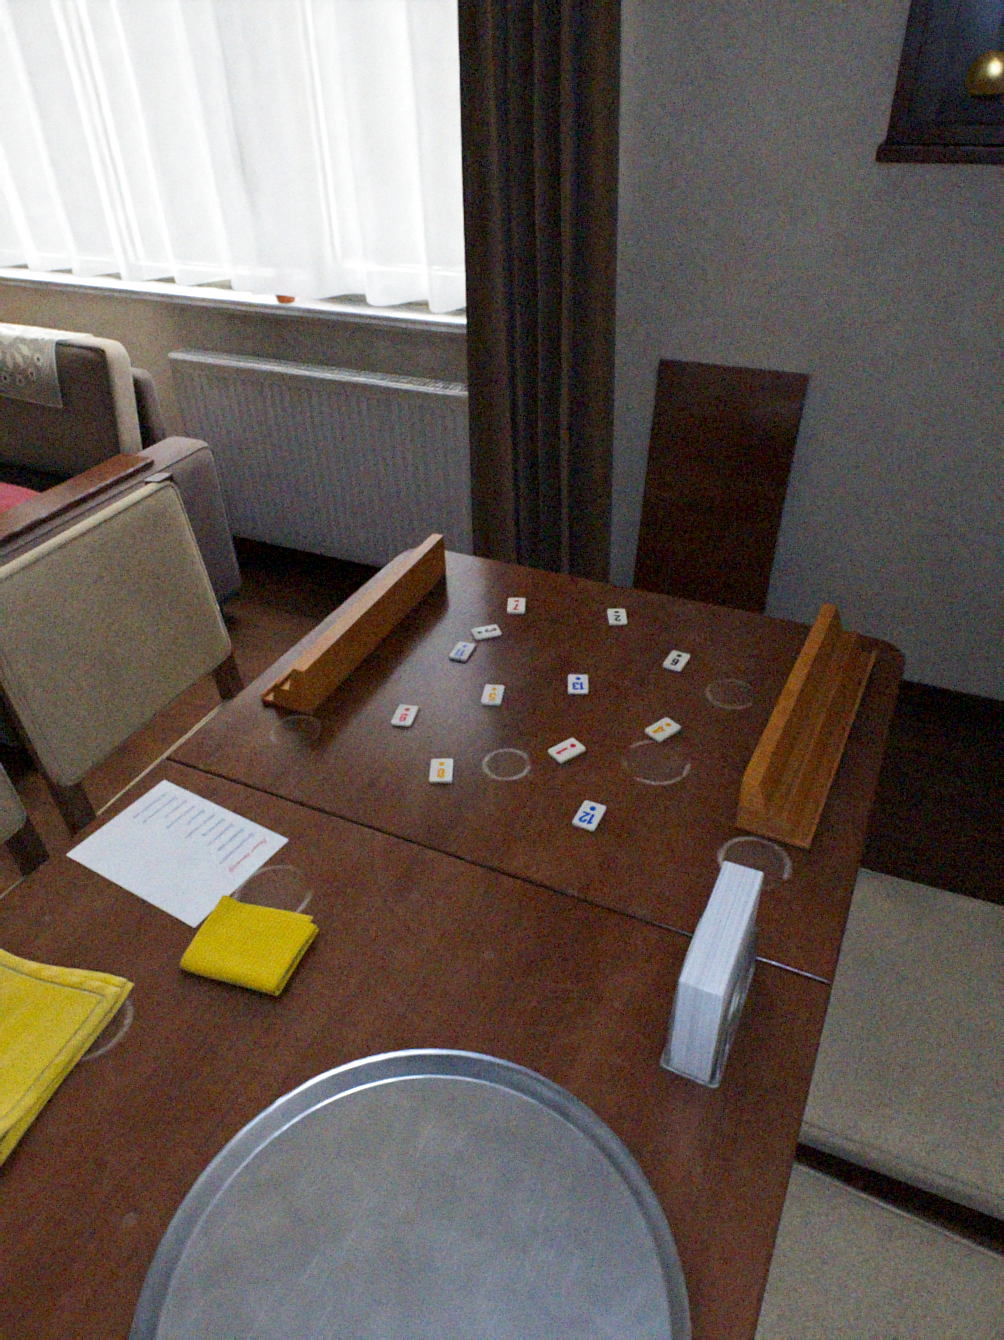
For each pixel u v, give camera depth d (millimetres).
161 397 3101
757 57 1892
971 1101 1104
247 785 1191
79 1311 712
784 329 2142
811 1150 1144
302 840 1106
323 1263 731
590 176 1918
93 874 1073
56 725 1439
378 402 2618
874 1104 1104
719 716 1269
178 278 2672
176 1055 883
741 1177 775
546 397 2250
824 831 1089
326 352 2721
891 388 2110
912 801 2202
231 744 1256
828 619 1318
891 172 1897
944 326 2000
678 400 2294
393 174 2279
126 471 2426
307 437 2796
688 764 1192
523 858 1071
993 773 2271
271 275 2544
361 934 991
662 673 1354
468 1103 832
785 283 2090
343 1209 763
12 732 2283
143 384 2594
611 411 2214
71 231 2737
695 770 1182
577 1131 808
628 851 1074
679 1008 800
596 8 1745
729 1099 830
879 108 1850
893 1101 1106
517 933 985
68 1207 774
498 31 1822
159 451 2577
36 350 2554
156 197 2617
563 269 2012
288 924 988
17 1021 909
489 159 1995
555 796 1152
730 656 1383
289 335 2746
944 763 2306
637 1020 896
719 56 1919
